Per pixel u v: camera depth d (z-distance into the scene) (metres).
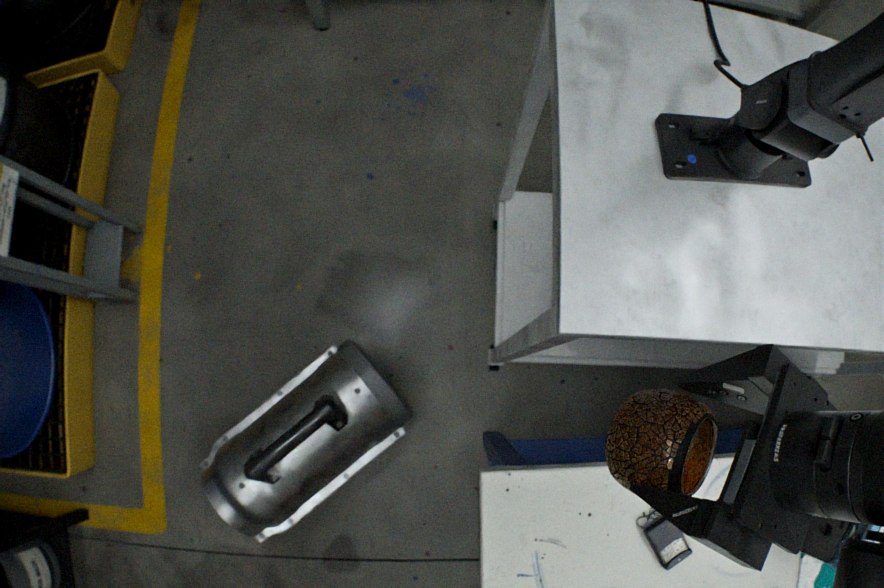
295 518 1.111
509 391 1.385
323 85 1.420
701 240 0.476
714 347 1.171
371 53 1.424
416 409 1.382
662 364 1.183
